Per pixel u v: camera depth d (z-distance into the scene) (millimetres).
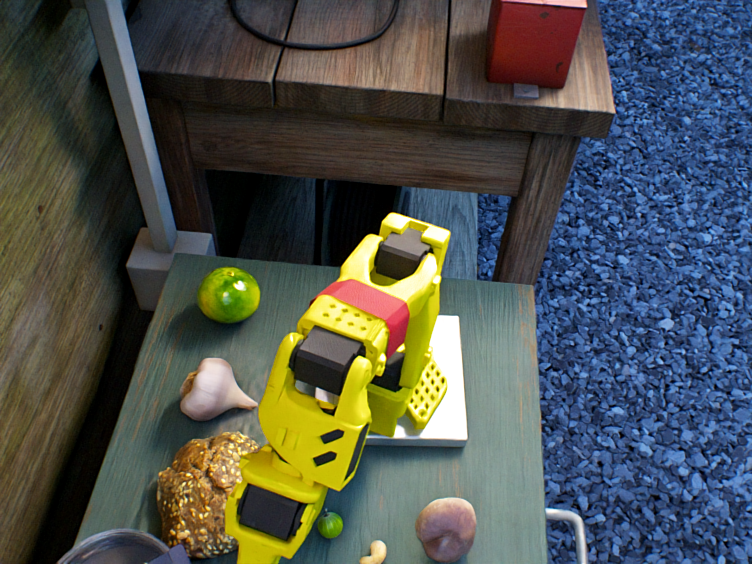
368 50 821
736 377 1569
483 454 745
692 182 1933
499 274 1017
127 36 713
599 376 1545
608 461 1421
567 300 1669
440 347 800
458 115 791
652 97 2134
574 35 744
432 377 755
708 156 1994
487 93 783
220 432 746
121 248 932
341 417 442
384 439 734
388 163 890
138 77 751
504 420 769
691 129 2063
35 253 707
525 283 1022
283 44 814
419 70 802
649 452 1446
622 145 2011
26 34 677
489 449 748
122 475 713
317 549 678
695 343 1608
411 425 740
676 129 2055
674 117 2081
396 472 728
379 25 852
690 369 1570
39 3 670
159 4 857
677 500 1380
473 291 873
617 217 1831
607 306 1653
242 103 802
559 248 1763
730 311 1694
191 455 698
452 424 743
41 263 745
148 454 728
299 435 443
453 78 796
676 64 2242
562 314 1635
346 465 439
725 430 1478
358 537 687
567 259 1742
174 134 869
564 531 1358
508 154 866
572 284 1691
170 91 797
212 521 656
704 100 2137
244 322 830
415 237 577
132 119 758
